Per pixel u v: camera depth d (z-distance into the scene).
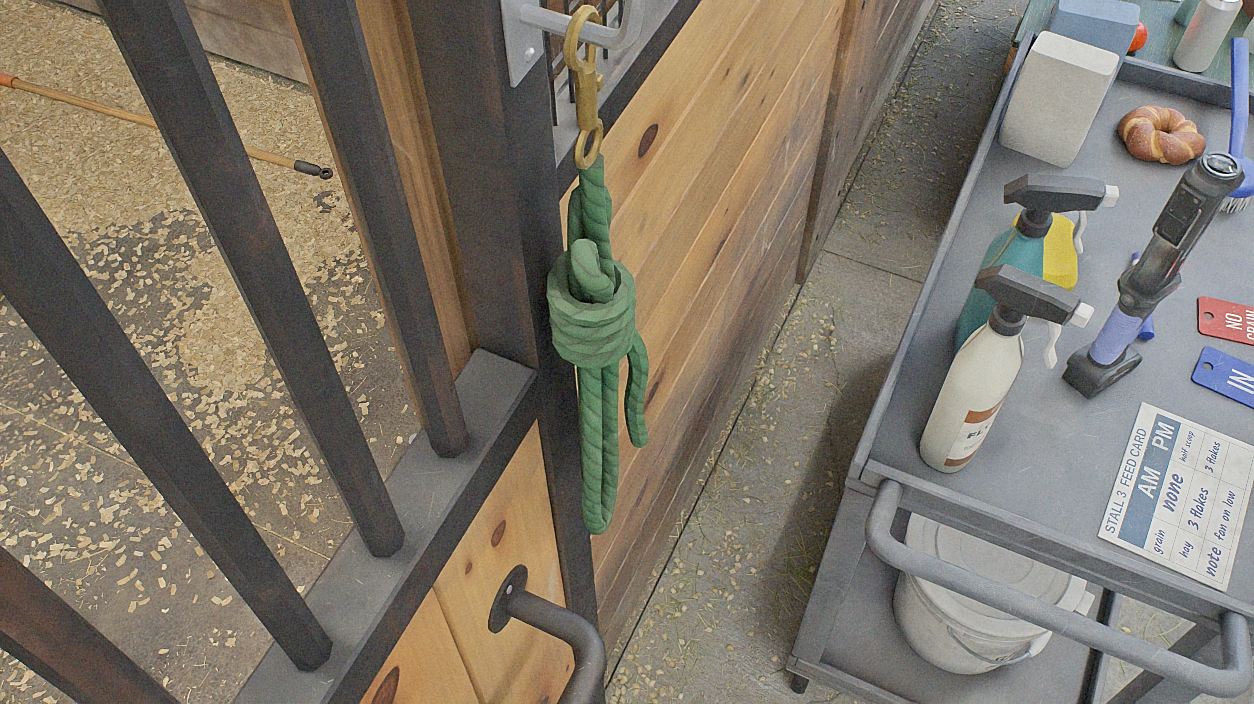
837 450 2.125
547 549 0.932
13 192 0.302
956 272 1.357
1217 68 1.973
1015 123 1.456
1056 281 1.290
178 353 2.277
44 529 2.031
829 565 1.364
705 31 1.109
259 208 0.407
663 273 1.295
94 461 2.117
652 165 1.102
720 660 1.872
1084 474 1.182
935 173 2.588
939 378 1.260
